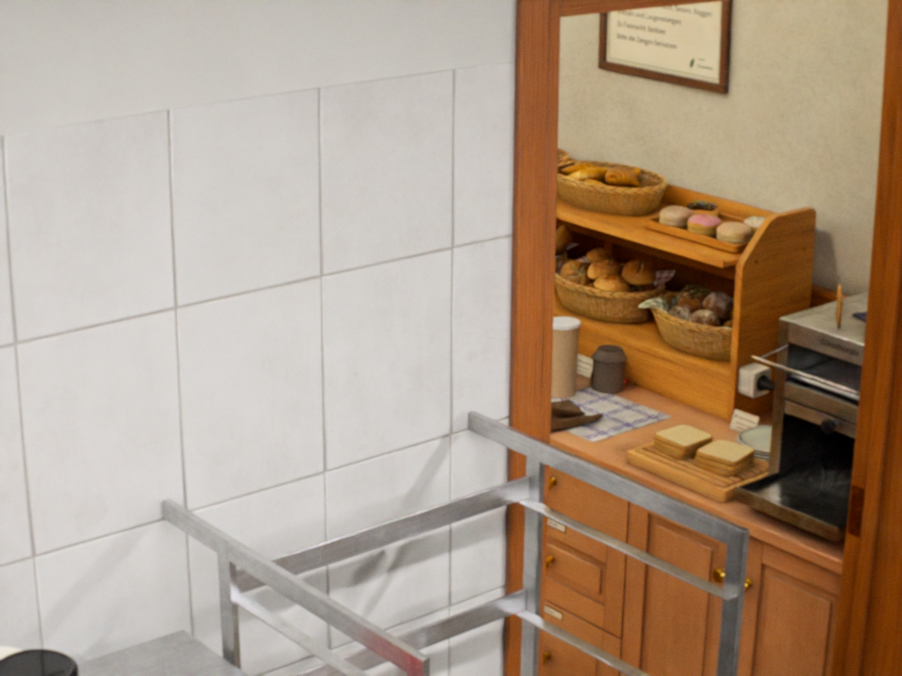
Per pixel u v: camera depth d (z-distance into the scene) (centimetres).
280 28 195.8
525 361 232.2
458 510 213.8
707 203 435.6
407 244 215.9
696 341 426.6
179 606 206.9
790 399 370.1
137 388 195.5
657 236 425.4
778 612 365.6
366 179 209.2
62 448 190.9
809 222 418.6
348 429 217.2
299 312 207.7
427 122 213.1
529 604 225.6
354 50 203.2
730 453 382.6
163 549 203.3
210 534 192.6
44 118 179.5
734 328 411.7
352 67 203.7
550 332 235.6
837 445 382.2
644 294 447.8
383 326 216.7
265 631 216.6
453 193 218.9
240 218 198.9
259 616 189.9
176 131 190.5
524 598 225.7
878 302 310.1
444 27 211.0
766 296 414.6
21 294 182.9
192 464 203.0
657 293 450.3
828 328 361.3
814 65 416.9
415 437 224.8
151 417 197.7
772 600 366.4
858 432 319.6
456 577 236.0
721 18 434.8
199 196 194.5
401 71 208.5
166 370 197.5
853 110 410.4
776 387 372.6
